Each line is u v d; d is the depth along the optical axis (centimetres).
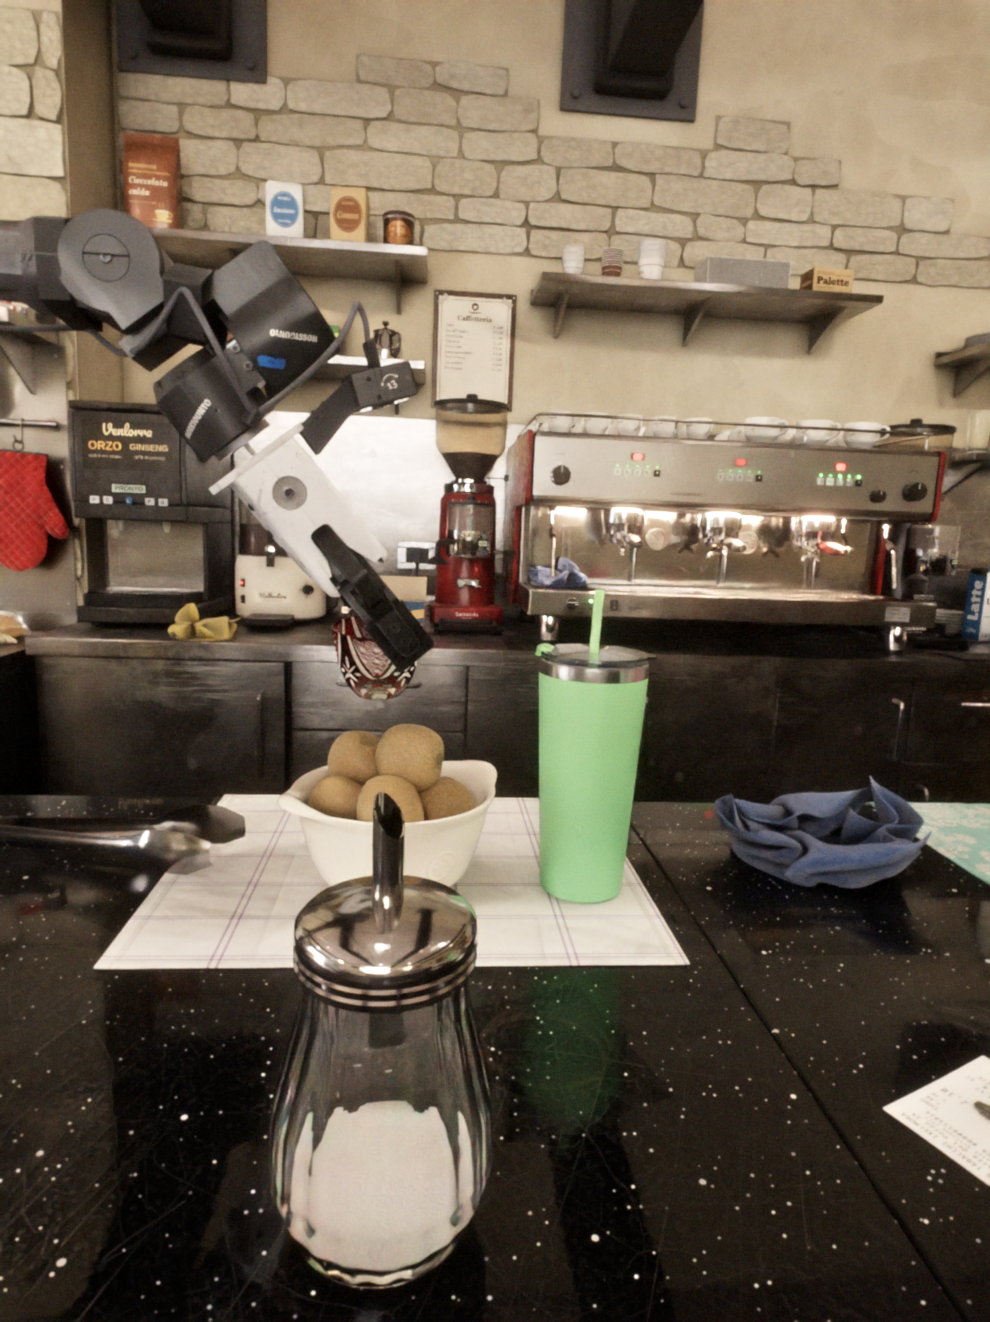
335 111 217.5
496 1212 30.7
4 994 43.2
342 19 214.5
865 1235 30.4
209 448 49.4
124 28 209.5
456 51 218.1
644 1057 40.2
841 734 190.8
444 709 181.8
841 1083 38.8
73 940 48.9
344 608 208.8
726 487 188.8
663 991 46.0
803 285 224.8
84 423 180.1
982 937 53.9
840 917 56.0
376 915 27.2
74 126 190.8
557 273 206.5
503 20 217.7
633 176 226.5
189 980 45.2
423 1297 27.2
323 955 25.7
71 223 44.7
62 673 173.5
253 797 74.8
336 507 49.9
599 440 184.5
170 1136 33.8
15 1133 33.6
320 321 48.5
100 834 63.6
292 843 64.5
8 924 50.5
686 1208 31.2
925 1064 40.5
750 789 191.3
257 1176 31.9
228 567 225.0
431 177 222.1
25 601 202.7
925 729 192.4
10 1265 27.8
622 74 214.8
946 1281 28.6
